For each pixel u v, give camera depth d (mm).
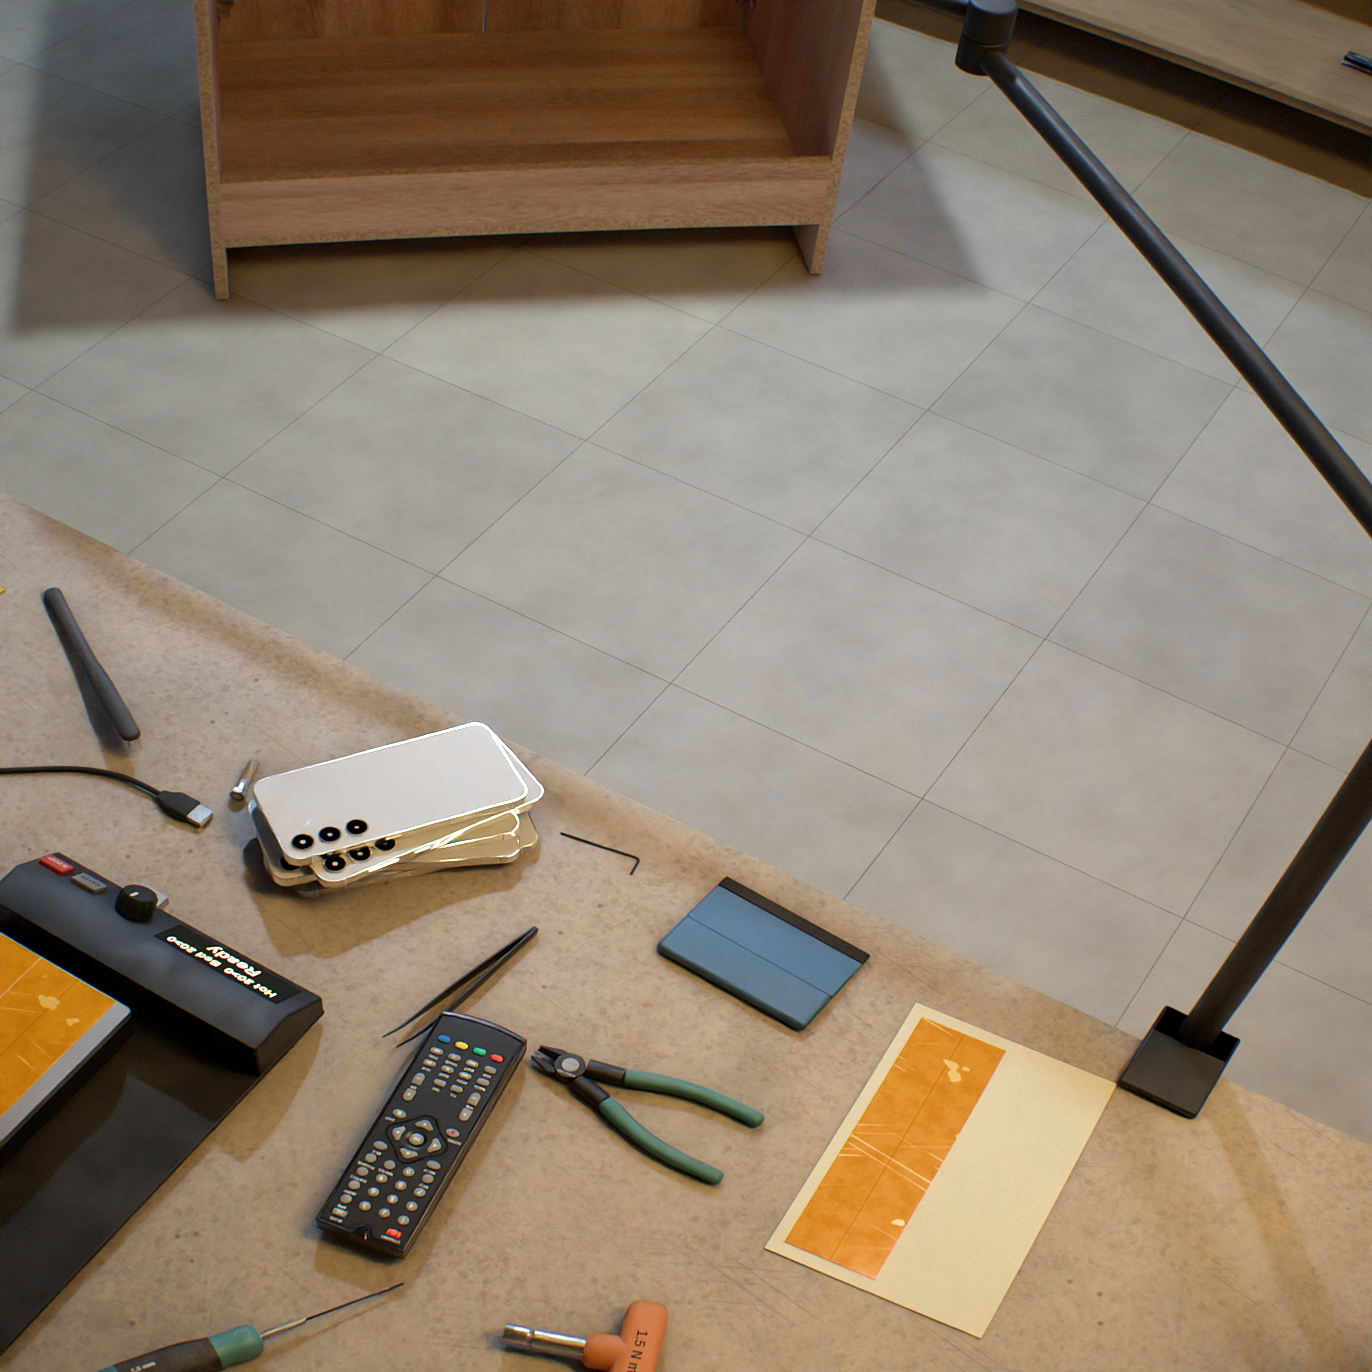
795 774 2242
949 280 2849
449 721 1318
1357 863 2223
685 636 2361
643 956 1213
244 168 2707
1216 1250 1110
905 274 2849
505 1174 1110
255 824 1221
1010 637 2404
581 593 2392
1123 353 2777
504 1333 1030
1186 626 2441
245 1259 1060
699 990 1200
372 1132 1097
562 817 1275
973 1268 1092
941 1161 1135
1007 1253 1100
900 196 2976
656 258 2824
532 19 2984
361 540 2419
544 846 1260
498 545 2432
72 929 1135
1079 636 2415
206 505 2437
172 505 2432
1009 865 2184
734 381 2663
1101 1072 1184
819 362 2704
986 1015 1205
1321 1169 1150
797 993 1194
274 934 1200
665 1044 1174
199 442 2508
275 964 1186
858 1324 1066
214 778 1271
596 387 2633
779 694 2315
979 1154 1141
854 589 2433
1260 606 2475
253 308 2686
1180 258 1024
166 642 1341
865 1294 1079
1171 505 2580
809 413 2634
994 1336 1067
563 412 2596
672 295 2772
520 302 2736
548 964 1203
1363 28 3105
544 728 2255
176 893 1212
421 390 2602
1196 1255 1108
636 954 1213
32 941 1161
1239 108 3247
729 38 3027
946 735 2296
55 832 1233
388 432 2546
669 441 2576
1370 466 2670
